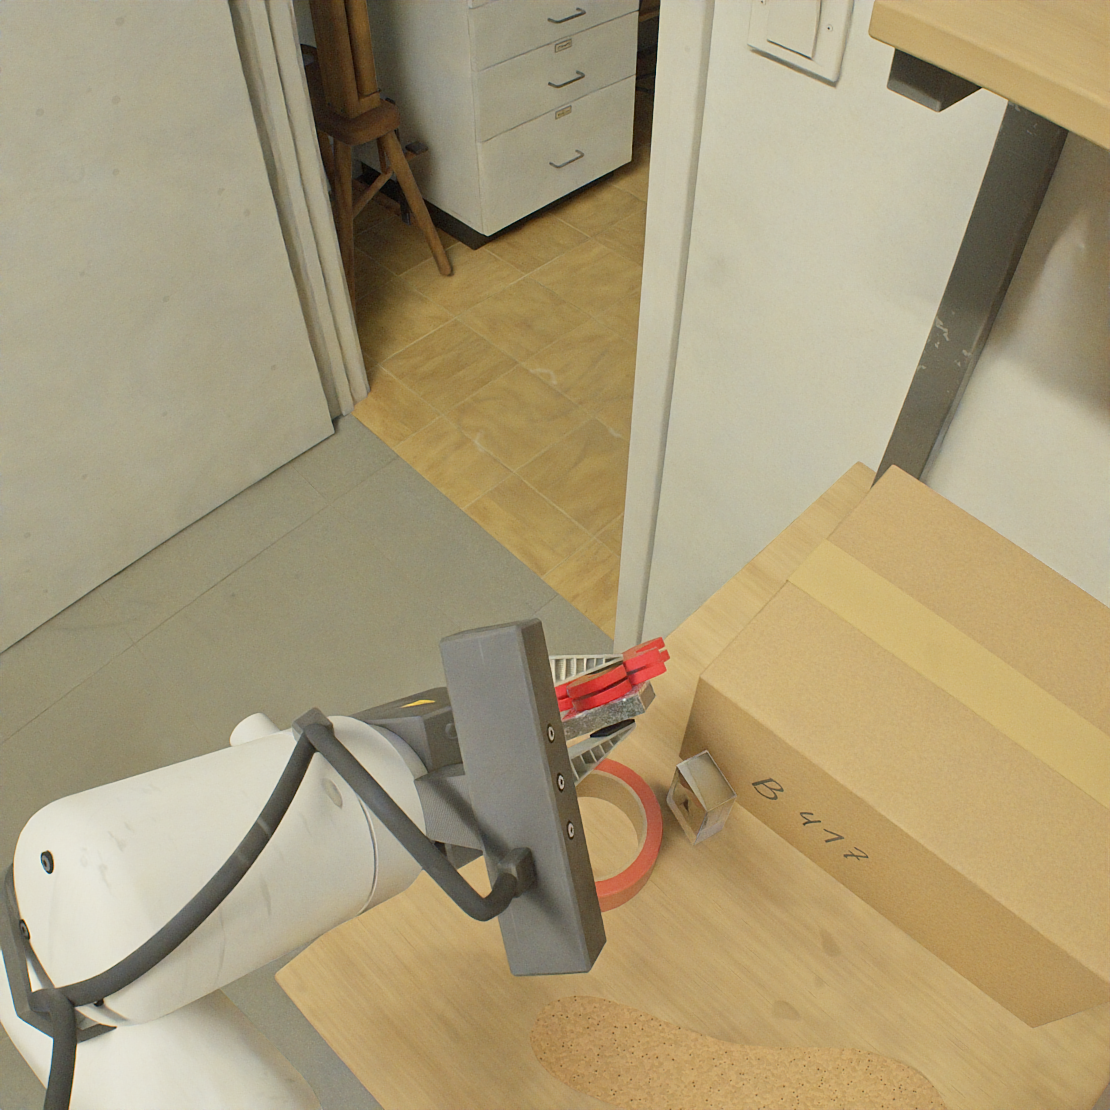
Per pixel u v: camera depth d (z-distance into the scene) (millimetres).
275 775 298
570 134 2346
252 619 1797
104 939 231
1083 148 547
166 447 1745
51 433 1526
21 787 1574
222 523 1934
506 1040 583
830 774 556
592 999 596
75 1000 228
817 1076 562
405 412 2118
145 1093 252
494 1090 563
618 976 610
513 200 2357
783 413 950
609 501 1969
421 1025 588
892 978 604
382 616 1804
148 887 240
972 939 557
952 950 587
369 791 266
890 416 840
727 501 1120
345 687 1713
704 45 720
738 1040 582
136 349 1555
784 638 611
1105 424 664
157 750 1629
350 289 2179
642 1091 559
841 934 624
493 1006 597
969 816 537
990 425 755
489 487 1990
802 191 756
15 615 1705
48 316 1384
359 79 1861
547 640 1775
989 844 526
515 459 2036
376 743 337
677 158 820
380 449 2053
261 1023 1355
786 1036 583
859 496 854
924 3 346
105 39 1157
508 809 310
